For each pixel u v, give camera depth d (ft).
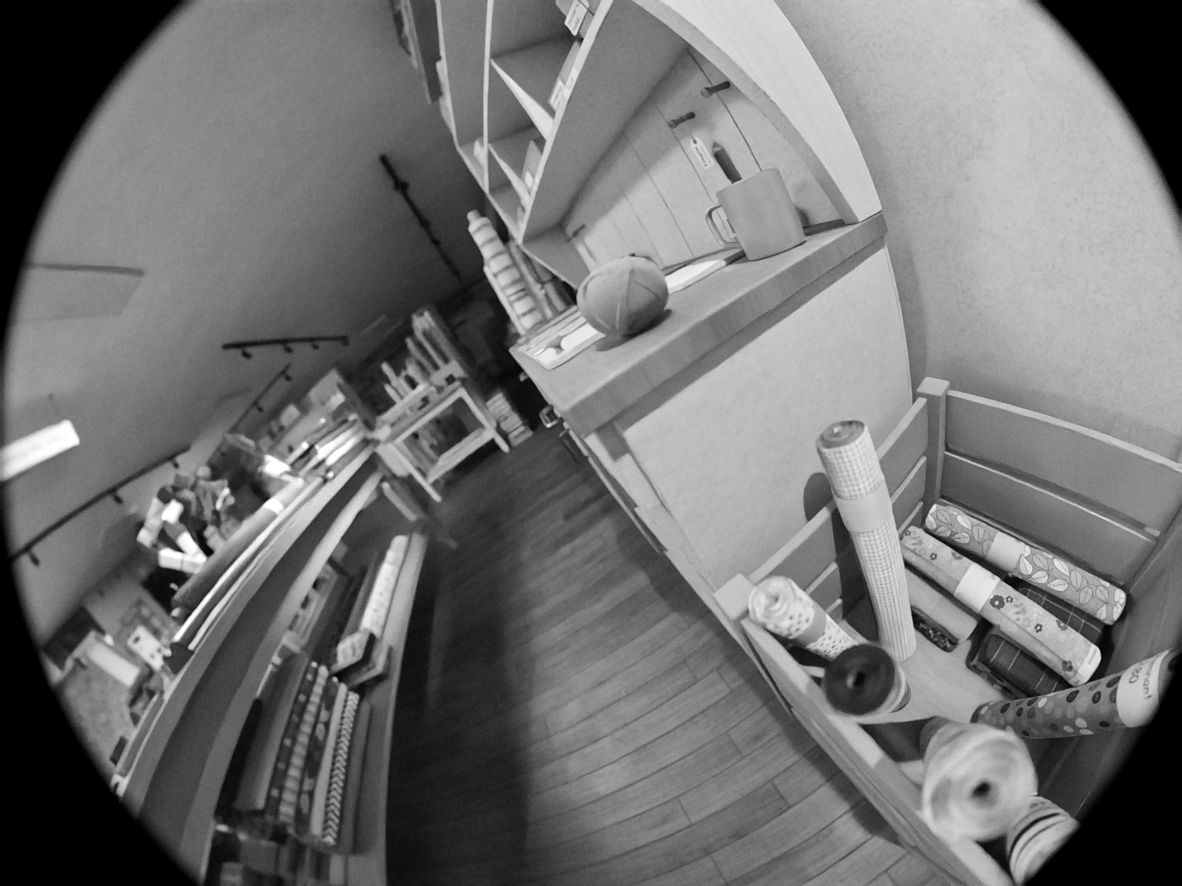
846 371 1.131
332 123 3.101
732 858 1.085
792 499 1.215
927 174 0.800
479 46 1.682
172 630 3.281
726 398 0.975
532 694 3.059
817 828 1.025
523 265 5.085
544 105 1.518
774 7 0.559
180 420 5.944
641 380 0.838
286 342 9.130
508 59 1.323
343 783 1.558
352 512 4.285
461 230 12.719
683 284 1.330
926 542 1.119
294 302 7.613
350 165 4.464
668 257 2.587
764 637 0.850
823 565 1.152
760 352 0.970
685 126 1.435
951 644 0.904
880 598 1.000
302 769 1.335
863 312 1.086
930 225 0.947
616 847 1.419
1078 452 0.524
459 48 1.593
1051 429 0.627
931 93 0.526
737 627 0.958
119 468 3.630
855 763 0.585
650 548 4.143
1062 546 0.646
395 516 11.555
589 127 1.587
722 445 1.019
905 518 1.372
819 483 1.251
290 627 7.001
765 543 1.237
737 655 2.479
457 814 1.946
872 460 0.856
